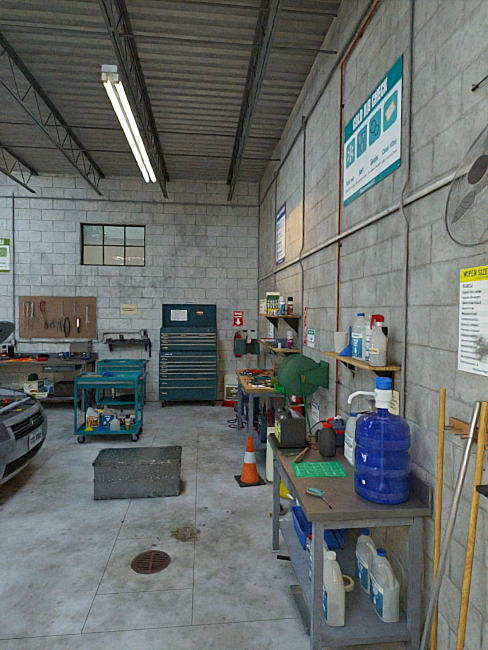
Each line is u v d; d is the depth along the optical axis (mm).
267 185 6879
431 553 1916
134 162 6838
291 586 2499
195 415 6711
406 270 2152
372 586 2120
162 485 3772
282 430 2710
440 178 1871
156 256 7639
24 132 5749
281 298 4493
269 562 2803
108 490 3708
